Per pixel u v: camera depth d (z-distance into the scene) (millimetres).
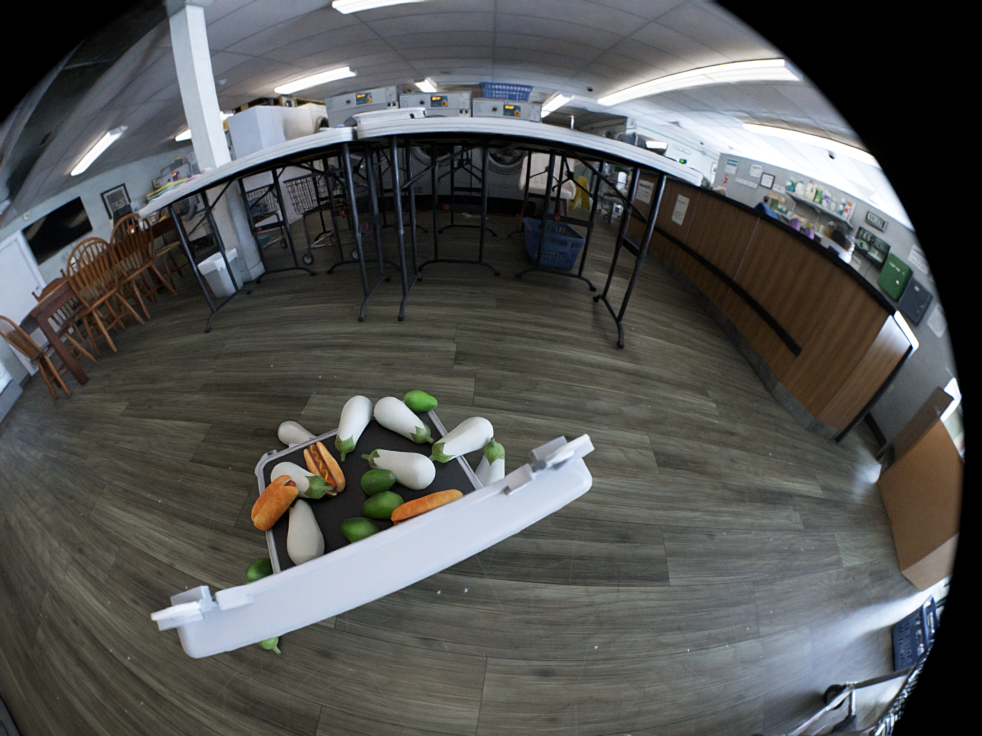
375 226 1259
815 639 367
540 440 897
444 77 2691
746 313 1169
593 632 573
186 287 2221
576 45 1025
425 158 2343
